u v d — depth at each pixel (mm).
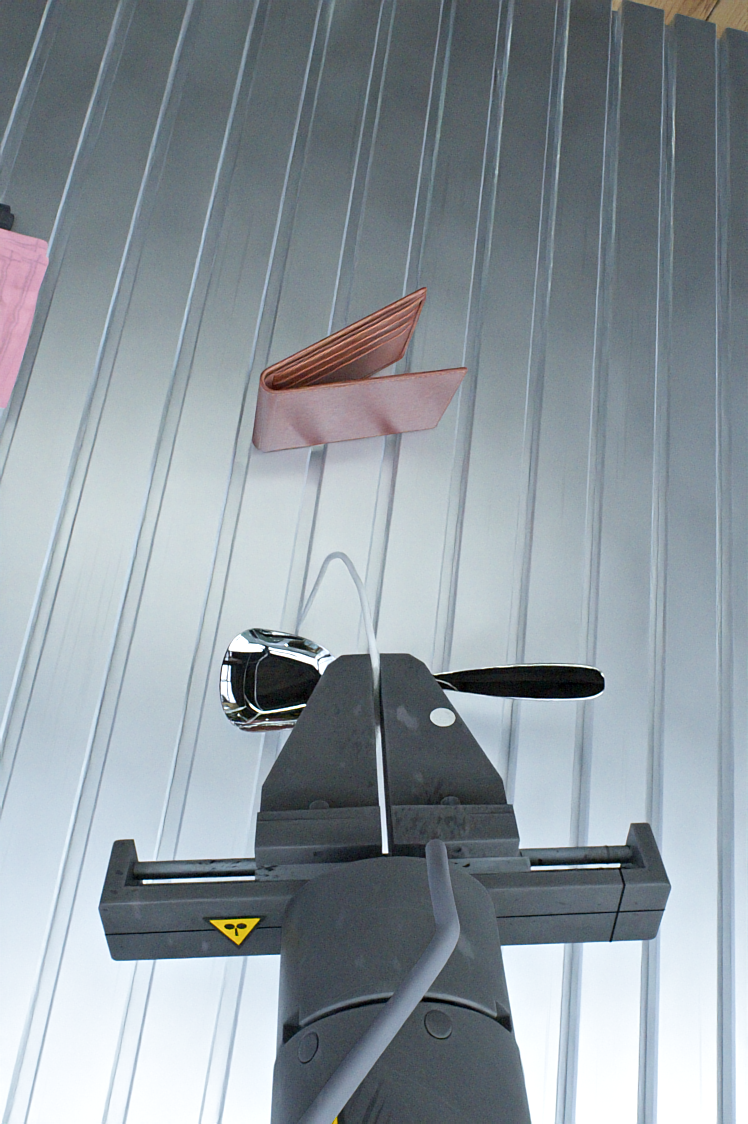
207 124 621
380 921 219
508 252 634
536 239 642
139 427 545
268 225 605
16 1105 441
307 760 281
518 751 527
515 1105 197
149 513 543
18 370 541
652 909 253
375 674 317
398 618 538
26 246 565
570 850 261
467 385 609
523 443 591
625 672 554
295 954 225
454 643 540
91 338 557
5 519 514
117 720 492
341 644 527
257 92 637
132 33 633
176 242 589
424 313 606
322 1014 207
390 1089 188
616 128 690
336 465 561
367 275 607
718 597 595
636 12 730
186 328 584
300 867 251
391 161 640
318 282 599
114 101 613
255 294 588
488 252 632
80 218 581
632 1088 482
